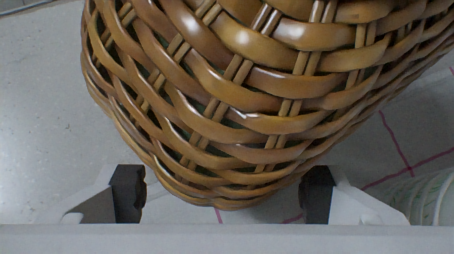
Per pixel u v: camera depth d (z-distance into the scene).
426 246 0.102
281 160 0.107
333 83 0.097
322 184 0.143
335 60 0.095
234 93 0.097
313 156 0.123
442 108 0.338
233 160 0.109
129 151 0.306
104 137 0.307
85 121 0.309
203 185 0.122
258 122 0.100
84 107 0.312
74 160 0.301
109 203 0.143
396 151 0.324
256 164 0.112
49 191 0.294
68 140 0.304
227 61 0.098
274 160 0.106
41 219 0.123
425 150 0.327
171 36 0.103
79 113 0.310
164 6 0.101
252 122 0.100
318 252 0.100
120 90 0.117
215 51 0.097
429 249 0.101
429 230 0.109
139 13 0.103
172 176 0.123
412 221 0.253
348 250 0.101
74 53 0.323
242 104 0.098
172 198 0.299
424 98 0.339
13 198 0.290
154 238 0.104
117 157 0.304
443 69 0.348
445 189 0.231
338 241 0.103
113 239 0.103
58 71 0.317
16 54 0.318
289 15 0.091
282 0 0.090
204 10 0.097
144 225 0.109
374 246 0.102
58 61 0.320
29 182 0.294
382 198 0.309
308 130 0.104
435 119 0.335
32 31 0.324
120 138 0.308
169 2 0.100
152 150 0.122
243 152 0.106
